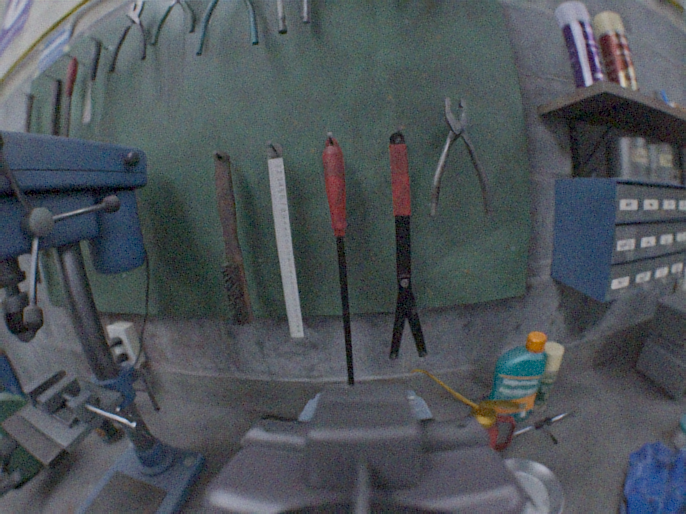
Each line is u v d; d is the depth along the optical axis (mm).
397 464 54
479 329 495
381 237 438
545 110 368
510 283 436
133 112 422
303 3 340
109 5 401
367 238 440
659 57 289
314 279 462
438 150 401
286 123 411
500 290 440
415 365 522
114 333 531
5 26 392
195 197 448
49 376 222
